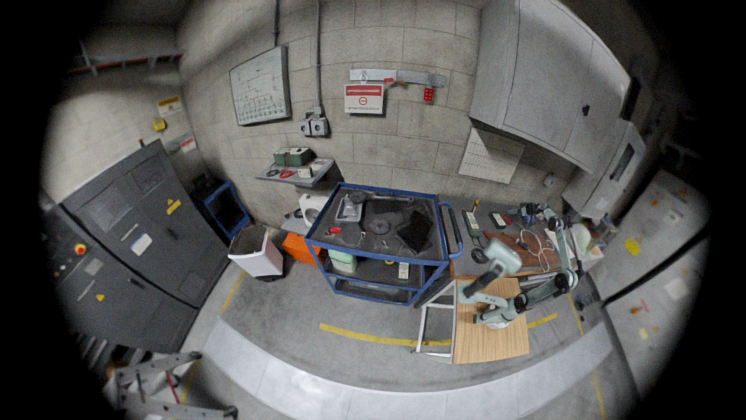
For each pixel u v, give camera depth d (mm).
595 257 356
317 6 351
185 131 825
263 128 868
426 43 467
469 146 738
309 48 532
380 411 369
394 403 421
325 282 1231
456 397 388
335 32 474
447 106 644
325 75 632
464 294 307
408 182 966
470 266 547
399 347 801
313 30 463
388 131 789
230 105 753
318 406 357
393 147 841
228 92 681
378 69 585
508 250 246
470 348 346
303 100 730
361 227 682
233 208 1531
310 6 360
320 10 383
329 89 681
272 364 543
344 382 553
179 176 865
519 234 665
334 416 310
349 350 771
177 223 571
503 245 264
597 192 347
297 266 1325
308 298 1084
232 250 836
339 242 609
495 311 317
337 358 707
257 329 741
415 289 723
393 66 571
